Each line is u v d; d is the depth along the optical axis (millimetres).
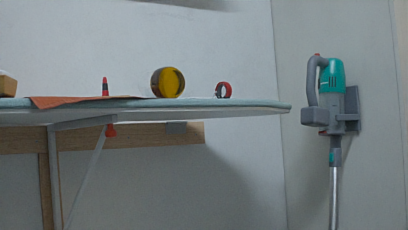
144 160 1907
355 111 2075
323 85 2044
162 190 1942
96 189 1782
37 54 1693
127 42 1904
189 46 2071
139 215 1874
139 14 1944
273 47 2353
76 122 1554
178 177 1990
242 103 1638
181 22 2057
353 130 2082
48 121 1564
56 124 1627
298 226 2272
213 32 2151
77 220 1729
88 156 1775
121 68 1881
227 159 2140
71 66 1764
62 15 1757
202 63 2103
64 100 1269
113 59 1864
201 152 2064
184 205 1995
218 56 2156
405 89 1973
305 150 2249
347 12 2109
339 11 2133
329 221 2014
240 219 2156
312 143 2226
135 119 1743
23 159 1636
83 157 1764
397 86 1974
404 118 1956
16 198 1610
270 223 2256
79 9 1797
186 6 2079
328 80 2035
